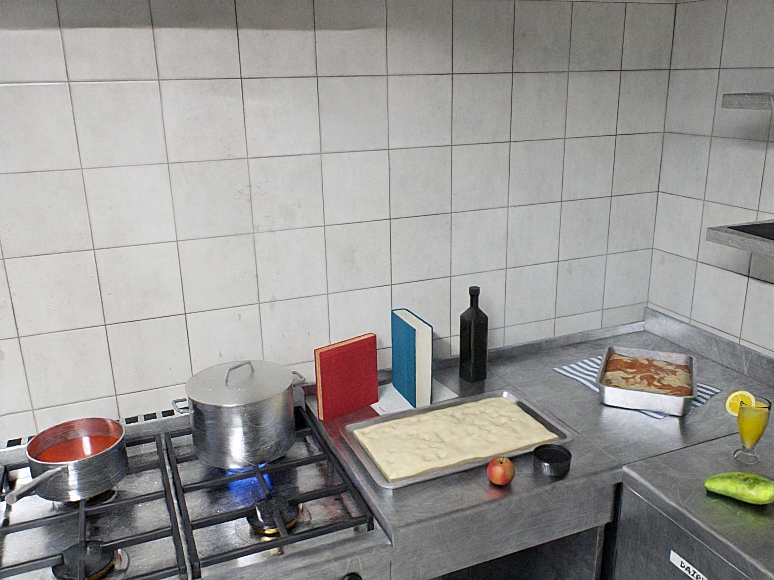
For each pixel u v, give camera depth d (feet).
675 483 5.153
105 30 5.244
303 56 5.866
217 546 4.835
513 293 7.382
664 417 6.132
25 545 4.886
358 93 6.138
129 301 5.852
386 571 4.824
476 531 5.052
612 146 7.367
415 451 5.469
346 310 6.667
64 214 5.477
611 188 7.513
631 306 8.091
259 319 6.347
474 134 6.692
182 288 5.997
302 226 6.268
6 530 4.794
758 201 6.602
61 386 5.823
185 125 5.648
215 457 5.465
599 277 7.784
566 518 5.382
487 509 4.965
